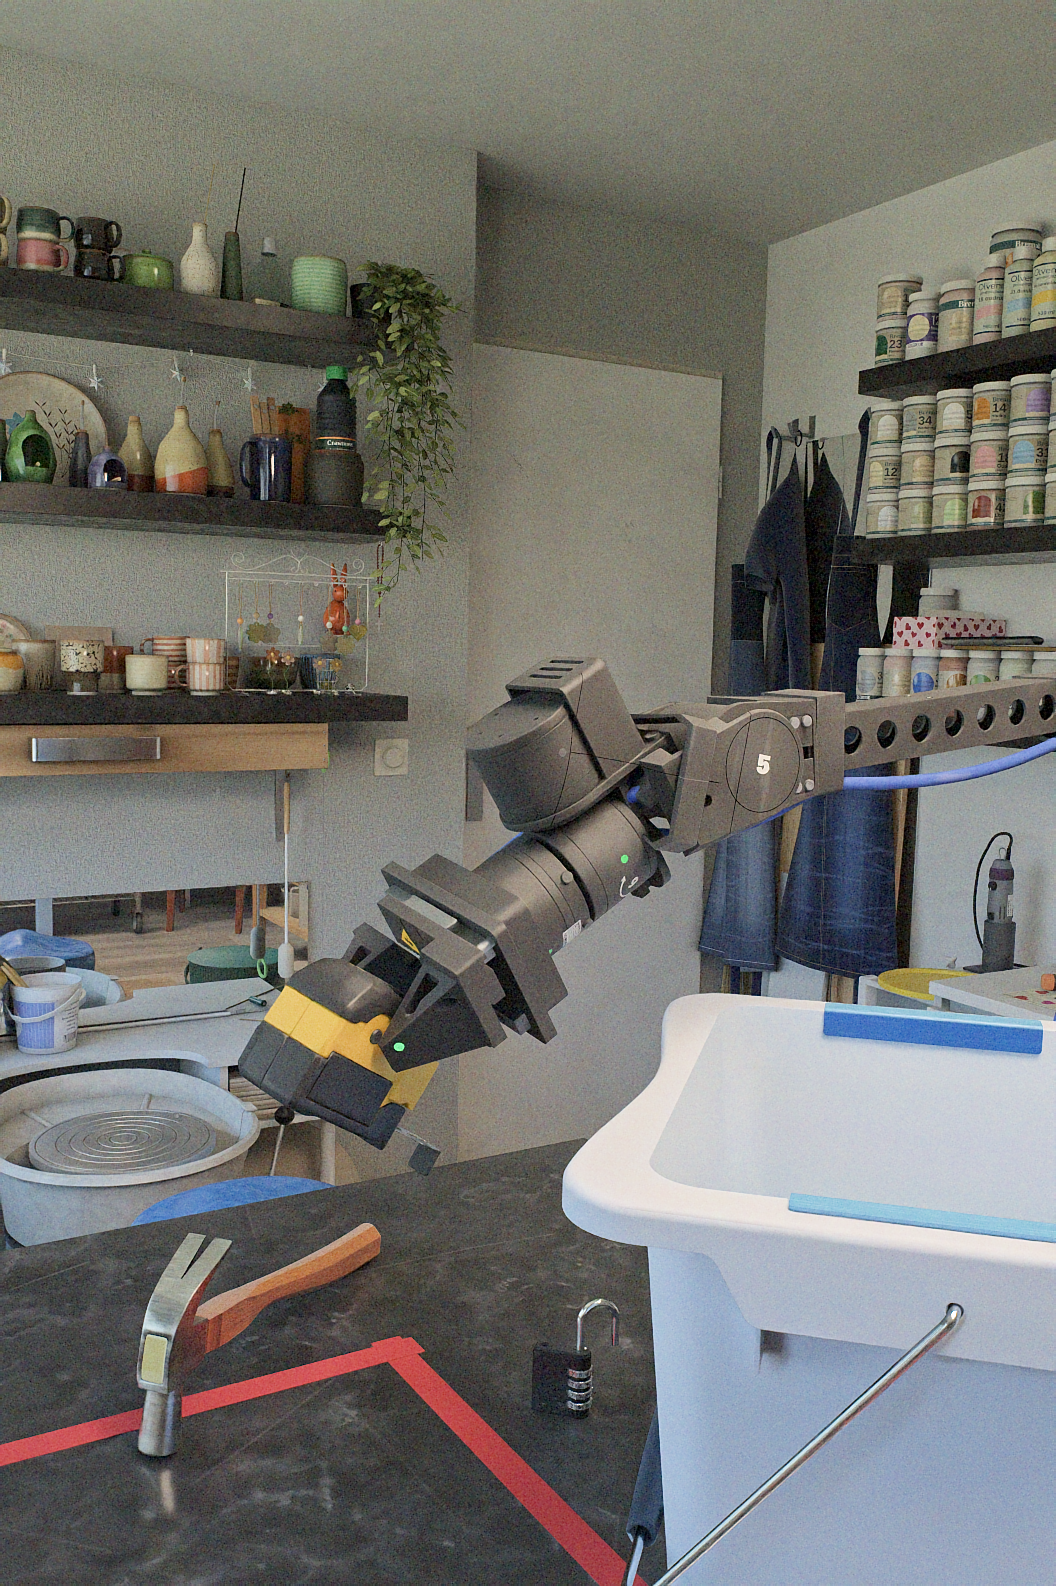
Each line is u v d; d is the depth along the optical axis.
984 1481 0.501
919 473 2.853
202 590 2.769
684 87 2.607
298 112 2.767
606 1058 3.585
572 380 3.333
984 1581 0.506
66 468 2.559
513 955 0.609
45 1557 0.797
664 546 3.515
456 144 2.936
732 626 3.493
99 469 2.420
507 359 3.240
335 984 0.604
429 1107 3.148
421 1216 1.295
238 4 2.305
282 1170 2.880
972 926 3.075
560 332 3.331
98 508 2.402
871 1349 0.505
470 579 3.250
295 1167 2.895
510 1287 1.155
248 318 2.499
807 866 3.293
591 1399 0.963
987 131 2.782
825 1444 0.481
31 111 2.520
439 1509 0.853
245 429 2.779
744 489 3.653
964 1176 0.762
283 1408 0.962
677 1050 0.694
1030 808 2.925
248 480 2.793
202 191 2.689
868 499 2.972
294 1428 0.938
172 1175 2.089
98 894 2.726
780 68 2.510
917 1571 0.513
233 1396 0.976
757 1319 0.490
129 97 2.603
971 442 2.734
